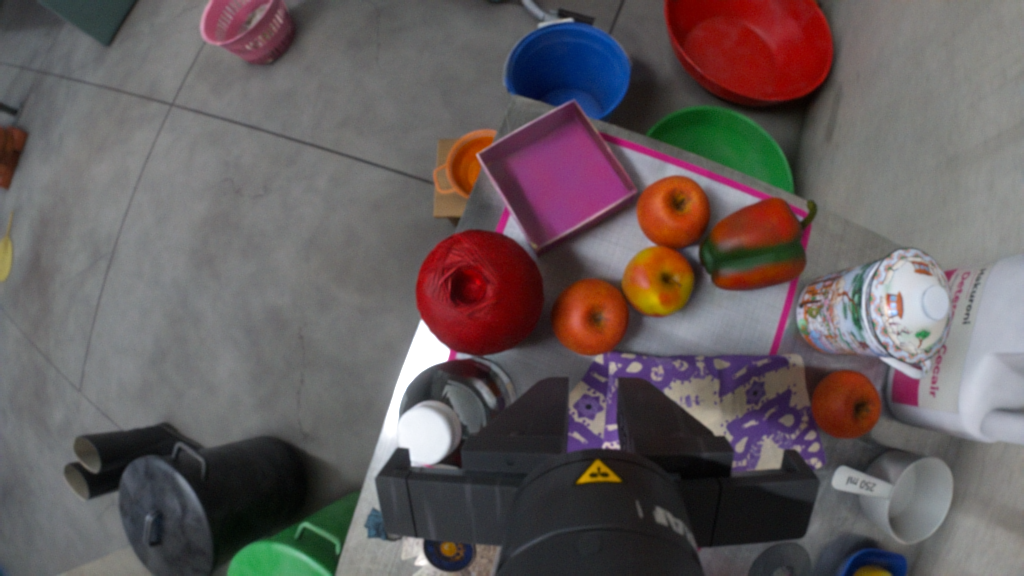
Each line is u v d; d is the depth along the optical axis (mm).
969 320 295
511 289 308
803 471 135
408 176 1291
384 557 407
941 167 548
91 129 1435
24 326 1369
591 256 421
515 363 416
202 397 1265
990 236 418
